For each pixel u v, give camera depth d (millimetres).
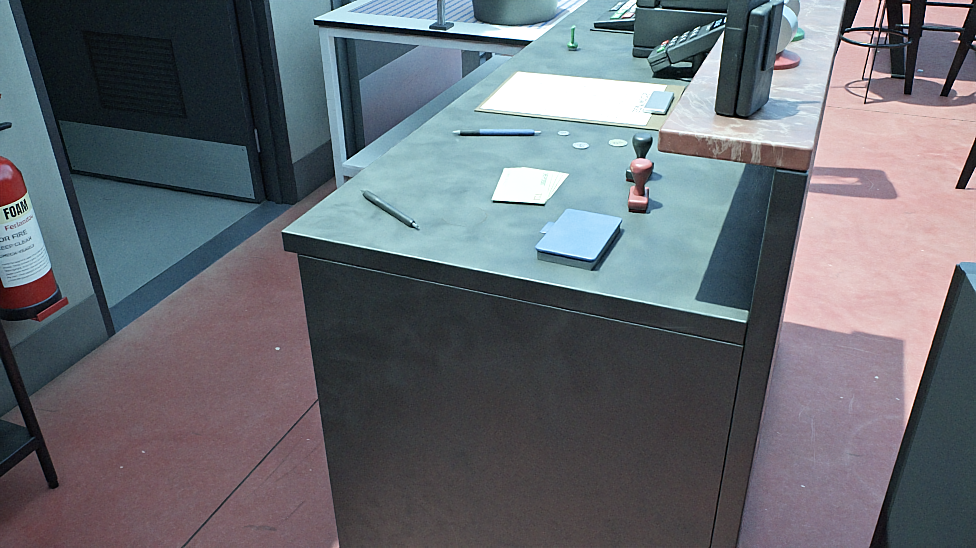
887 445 2058
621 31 1844
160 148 3316
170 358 2414
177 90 3144
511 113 1409
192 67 3074
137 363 2395
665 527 1046
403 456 1173
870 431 2102
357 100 3491
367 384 1132
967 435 1014
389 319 1060
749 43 787
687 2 1599
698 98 879
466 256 996
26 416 1864
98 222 3169
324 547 1810
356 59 3401
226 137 3174
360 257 1029
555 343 976
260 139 3178
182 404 2234
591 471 1050
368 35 2744
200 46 3017
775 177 785
